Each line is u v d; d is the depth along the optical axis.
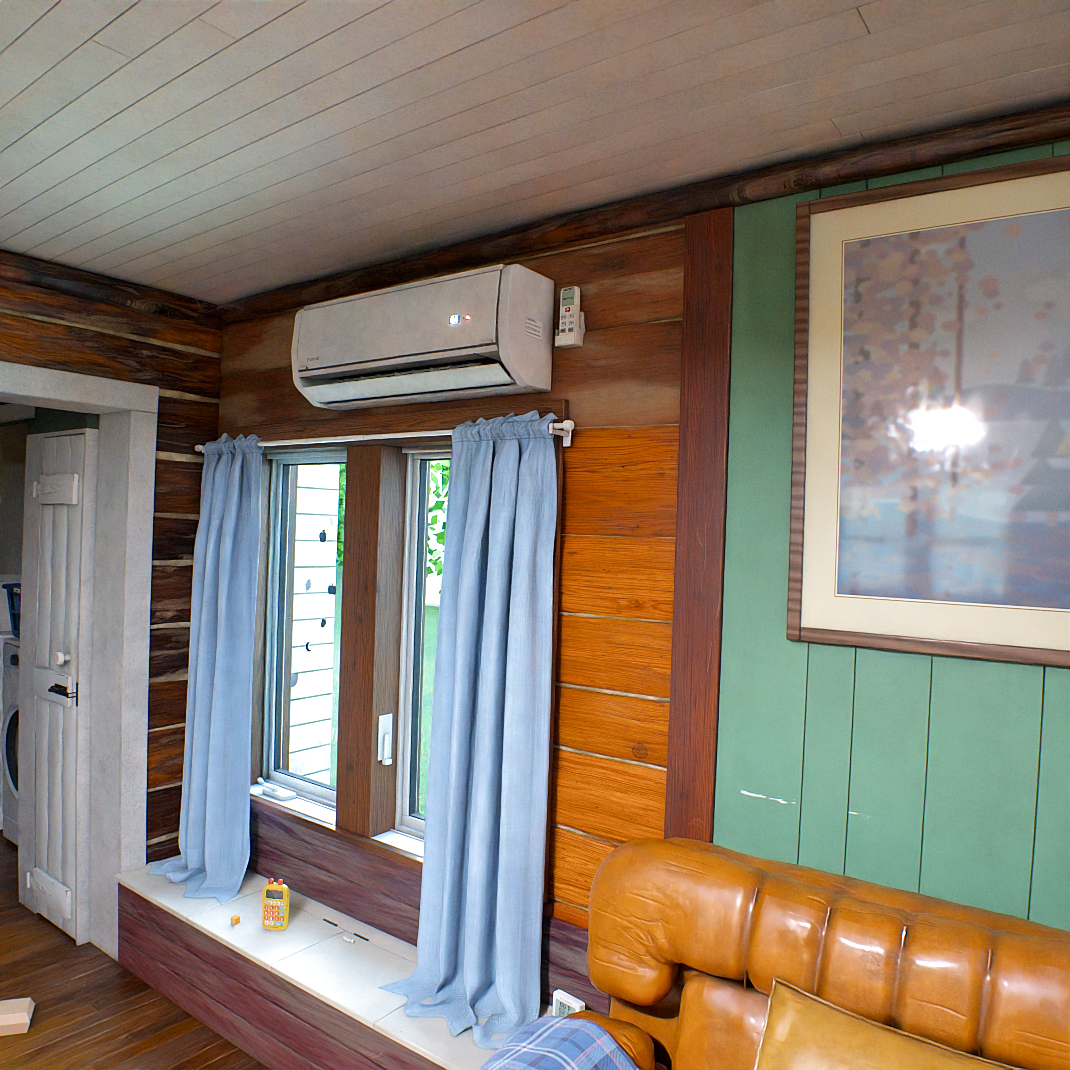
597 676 2.072
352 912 2.553
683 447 1.929
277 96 1.566
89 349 2.674
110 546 2.850
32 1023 2.395
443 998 2.083
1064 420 1.458
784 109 1.571
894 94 1.494
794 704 1.771
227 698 2.771
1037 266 1.483
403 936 2.420
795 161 1.757
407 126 1.683
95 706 2.897
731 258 1.870
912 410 1.616
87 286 2.624
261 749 3.035
